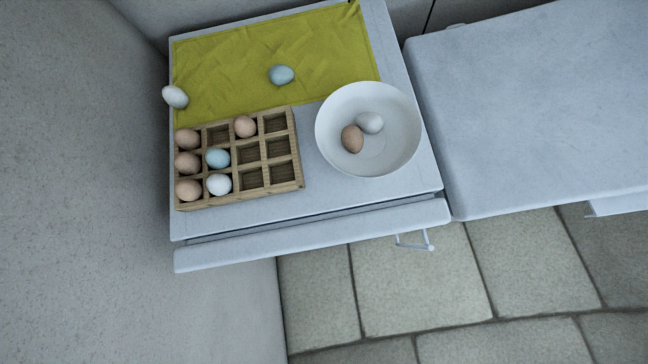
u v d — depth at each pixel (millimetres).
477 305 1121
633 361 1028
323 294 1196
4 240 305
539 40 541
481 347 1080
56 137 376
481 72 535
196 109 524
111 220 431
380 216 434
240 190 436
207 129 474
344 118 469
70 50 425
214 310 669
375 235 430
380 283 1185
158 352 475
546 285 1116
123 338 416
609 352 1041
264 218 450
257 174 460
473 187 475
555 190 460
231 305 760
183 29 608
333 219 444
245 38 560
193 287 604
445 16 715
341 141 463
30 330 314
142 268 473
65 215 367
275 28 559
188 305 575
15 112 339
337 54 524
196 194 427
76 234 376
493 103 515
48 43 396
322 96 501
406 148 431
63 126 388
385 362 1099
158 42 631
